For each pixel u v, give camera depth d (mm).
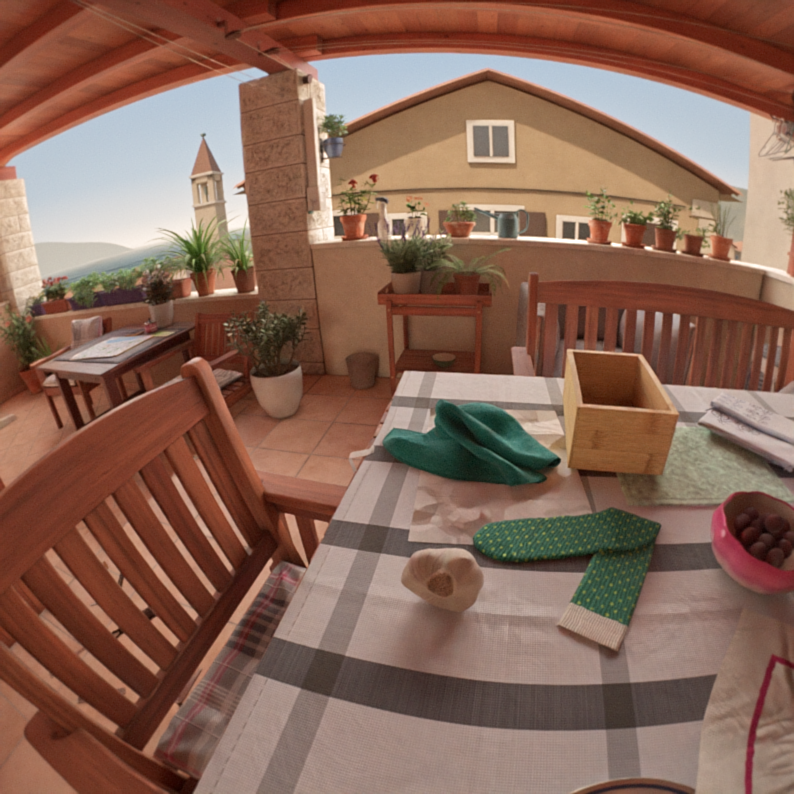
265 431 2128
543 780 171
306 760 195
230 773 180
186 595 506
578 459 471
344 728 220
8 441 2583
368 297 2496
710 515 369
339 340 2678
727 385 1119
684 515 379
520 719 217
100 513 403
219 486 619
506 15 1454
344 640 292
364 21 1651
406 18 1606
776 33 807
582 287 1174
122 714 338
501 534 390
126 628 394
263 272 2563
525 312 1672
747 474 414
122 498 440
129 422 463
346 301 2541
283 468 1813
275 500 694
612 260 2042
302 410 2335
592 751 183
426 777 184
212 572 566
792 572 216
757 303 1016
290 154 2153
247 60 1647
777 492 370
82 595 1058
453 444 514
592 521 391
